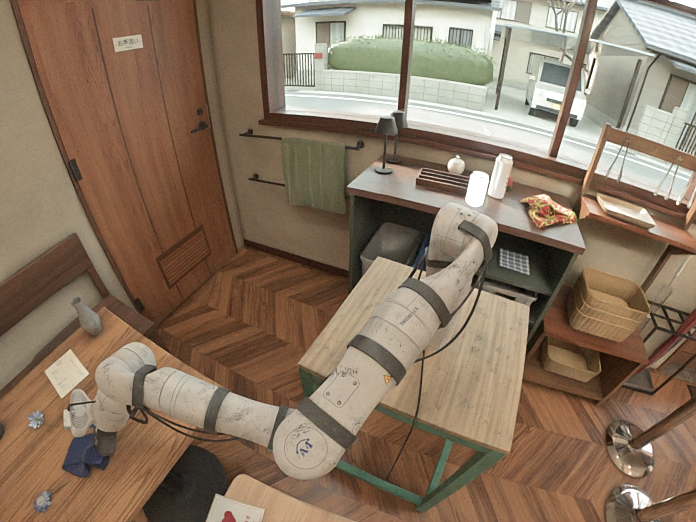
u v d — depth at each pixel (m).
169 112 1.390
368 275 0.877
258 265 2.199
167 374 0.399
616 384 1.200
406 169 1.323
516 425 1.293
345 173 1.585
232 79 1.567
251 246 2.351
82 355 0.727
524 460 1.154
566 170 1.161
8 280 0.842
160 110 1.335
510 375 0.621
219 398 0.395
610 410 1.292
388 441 1.265
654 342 1.377
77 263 1.127
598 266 1.327
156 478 0.512
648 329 1.357
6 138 0.739
